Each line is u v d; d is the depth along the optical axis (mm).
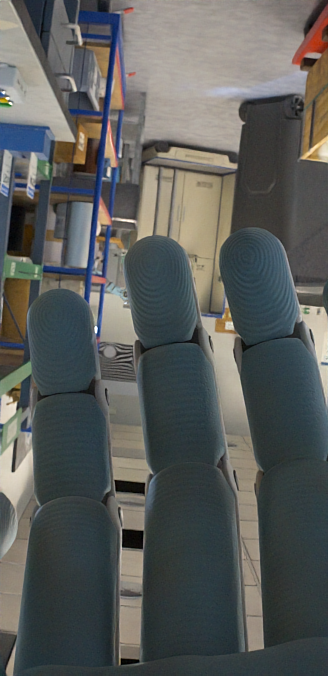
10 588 5355
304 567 135
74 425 170
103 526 159
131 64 4943
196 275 7987
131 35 4341
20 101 1522
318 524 142
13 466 6237
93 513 160
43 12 1687
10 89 1426
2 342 3314
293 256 5269
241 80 5064
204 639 132
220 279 5502
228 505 159
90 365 178
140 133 5669
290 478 151
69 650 132
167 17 3981
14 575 5610
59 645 133
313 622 126
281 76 4863
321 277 5426
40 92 1602
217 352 12460
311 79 3810
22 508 7165
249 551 6744
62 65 1962
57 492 164
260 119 5442
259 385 163
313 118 3674
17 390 3441
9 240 3808
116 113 6459
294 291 172
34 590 145
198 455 166
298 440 157
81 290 3586
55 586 144
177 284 178
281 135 5298
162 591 142
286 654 111
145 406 174
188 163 7568
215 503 157
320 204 5419
